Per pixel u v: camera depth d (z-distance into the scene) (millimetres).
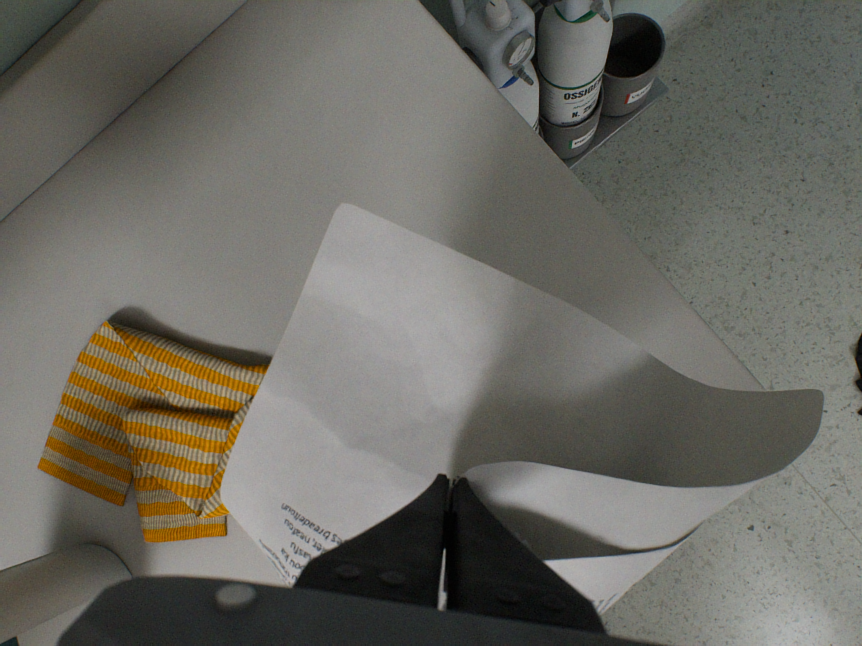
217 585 87
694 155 1293
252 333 482
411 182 468
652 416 215
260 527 218
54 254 530
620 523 176
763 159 1264
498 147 457
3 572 415
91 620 79
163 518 458
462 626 83
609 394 206
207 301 493
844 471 1170
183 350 477
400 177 470
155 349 478
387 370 214
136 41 479
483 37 615
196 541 473
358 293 217
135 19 462
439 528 135
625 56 1045
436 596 102
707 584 1199
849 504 1163
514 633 83
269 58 506
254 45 511
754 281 1241
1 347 531
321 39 498
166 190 513
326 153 486
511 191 451
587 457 196
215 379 467
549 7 727
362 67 487
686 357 413
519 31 614
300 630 77
